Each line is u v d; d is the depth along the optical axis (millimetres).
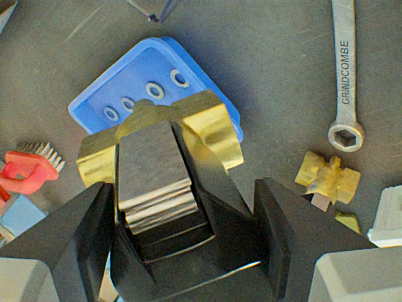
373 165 313
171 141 88
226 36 292
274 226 82
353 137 303
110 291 877
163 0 293
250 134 361
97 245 80
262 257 81
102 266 83
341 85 264
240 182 425
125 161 87
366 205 354
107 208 93
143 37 333
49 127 559
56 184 731
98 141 128
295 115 317
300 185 380
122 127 126
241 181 423
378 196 337
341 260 52
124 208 69
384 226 295
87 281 73
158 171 77
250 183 418
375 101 268
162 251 74
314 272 55
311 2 237
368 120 283
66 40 387
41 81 473
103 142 126
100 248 83
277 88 306
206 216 77
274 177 391
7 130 661
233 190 86
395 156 294
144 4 304
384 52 236
